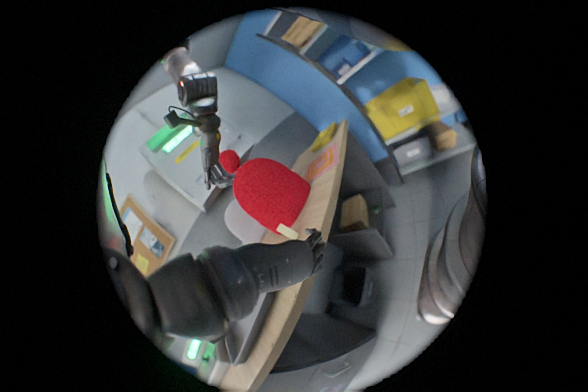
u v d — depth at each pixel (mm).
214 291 54
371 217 782
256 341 163
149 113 349
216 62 648
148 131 365
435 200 563
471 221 53
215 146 215
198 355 163
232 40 469
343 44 412
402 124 563
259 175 342
